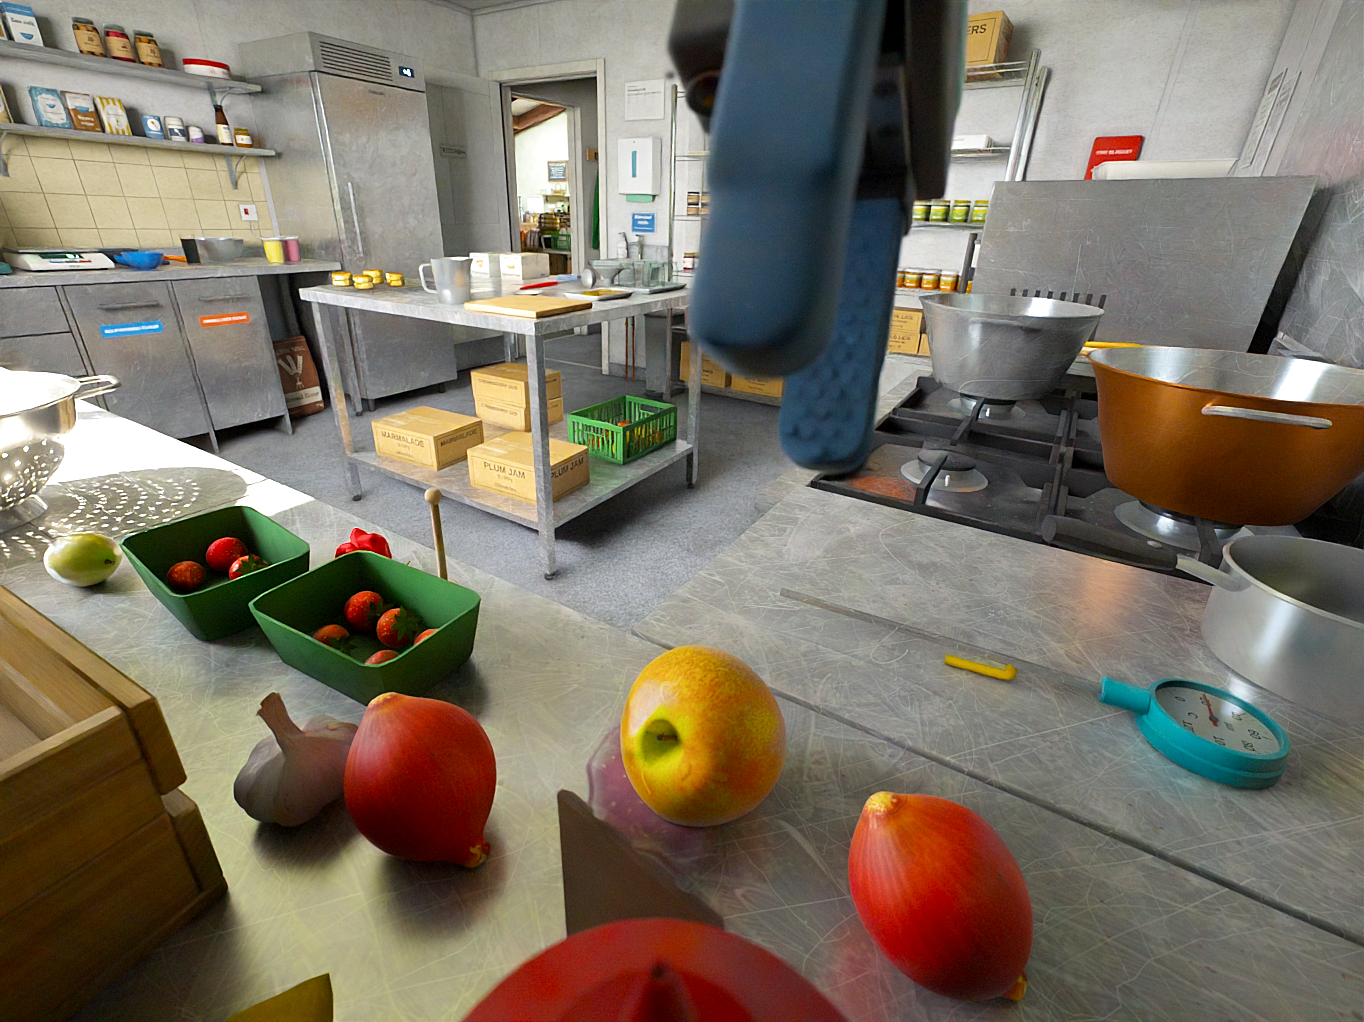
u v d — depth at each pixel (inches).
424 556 23.45
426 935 11.29
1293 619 16.81
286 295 152.34
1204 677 18.21
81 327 105.59
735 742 11.87
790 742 15.61
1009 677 17.59
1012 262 67.66
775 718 12.72
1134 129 113.10
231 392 126.50
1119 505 32.93
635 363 188.58
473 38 181.19
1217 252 58.94
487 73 182.31
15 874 9.07
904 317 132.59
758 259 3.15
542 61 172.15
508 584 21.86
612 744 15.42
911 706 16.84
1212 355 32.48
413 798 11.36
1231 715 15.88
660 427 116.02
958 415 47.52
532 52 172.90
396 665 15.22
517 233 203.04
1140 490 28.98
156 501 27.16
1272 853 13.24
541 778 14.44
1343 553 19.61
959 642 18.05
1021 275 67.60
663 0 149.57
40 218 116.74
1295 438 24.13
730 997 3.33
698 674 12.62
